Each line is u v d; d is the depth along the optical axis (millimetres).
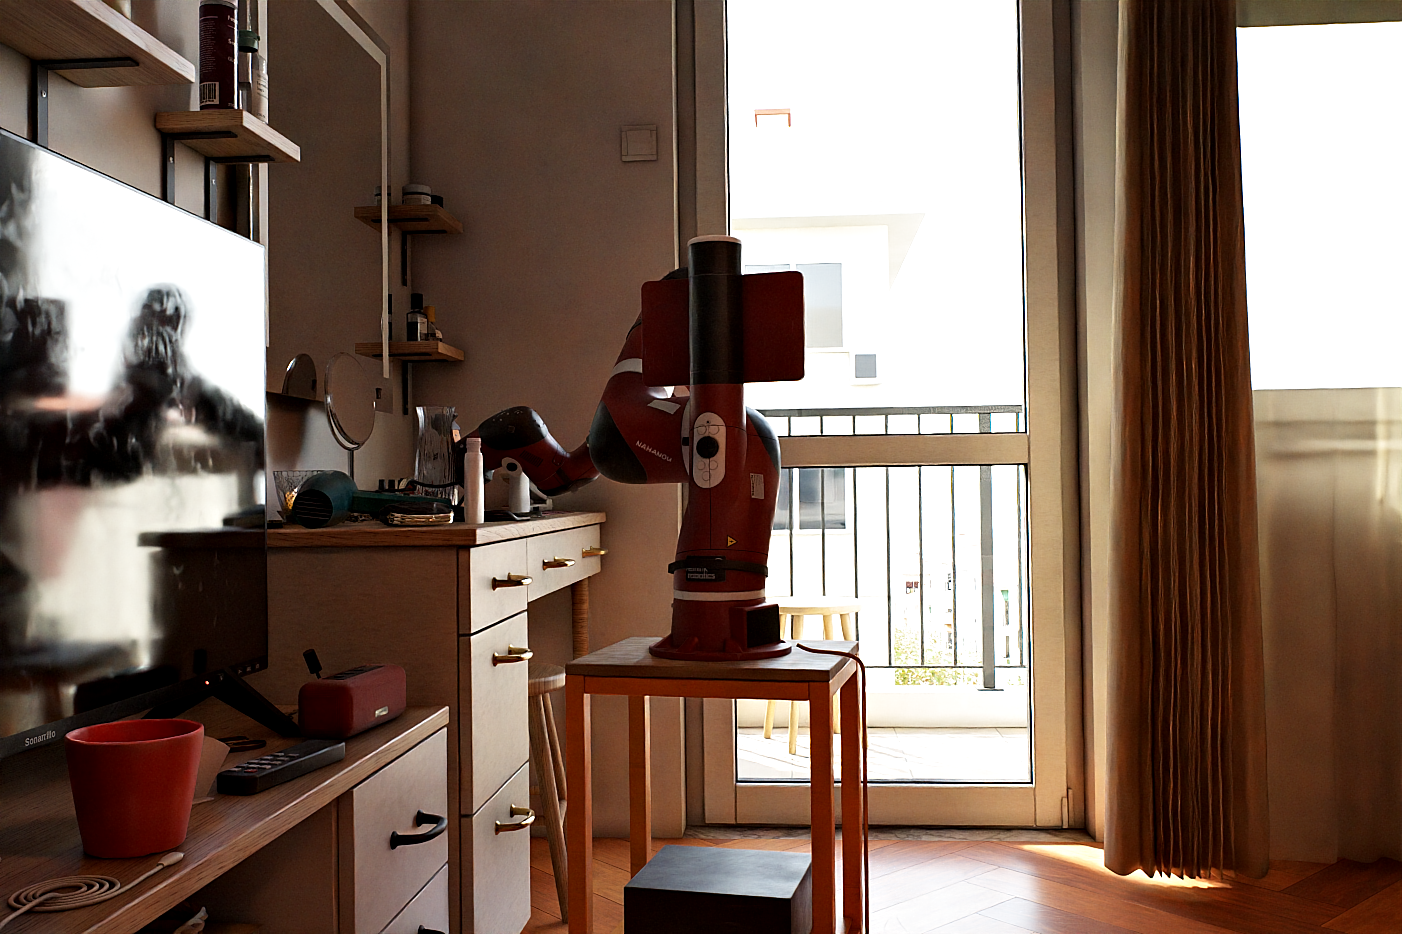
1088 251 2762
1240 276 2401
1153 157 2428
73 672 1162
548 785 2310
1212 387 2413
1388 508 2519
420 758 1532
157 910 903
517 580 1831
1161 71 2443
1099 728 2744
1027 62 2857
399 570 1705
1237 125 2401
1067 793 2835
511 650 1912
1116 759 2445
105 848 971
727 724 2888
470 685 1697
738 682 1627
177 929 1059
